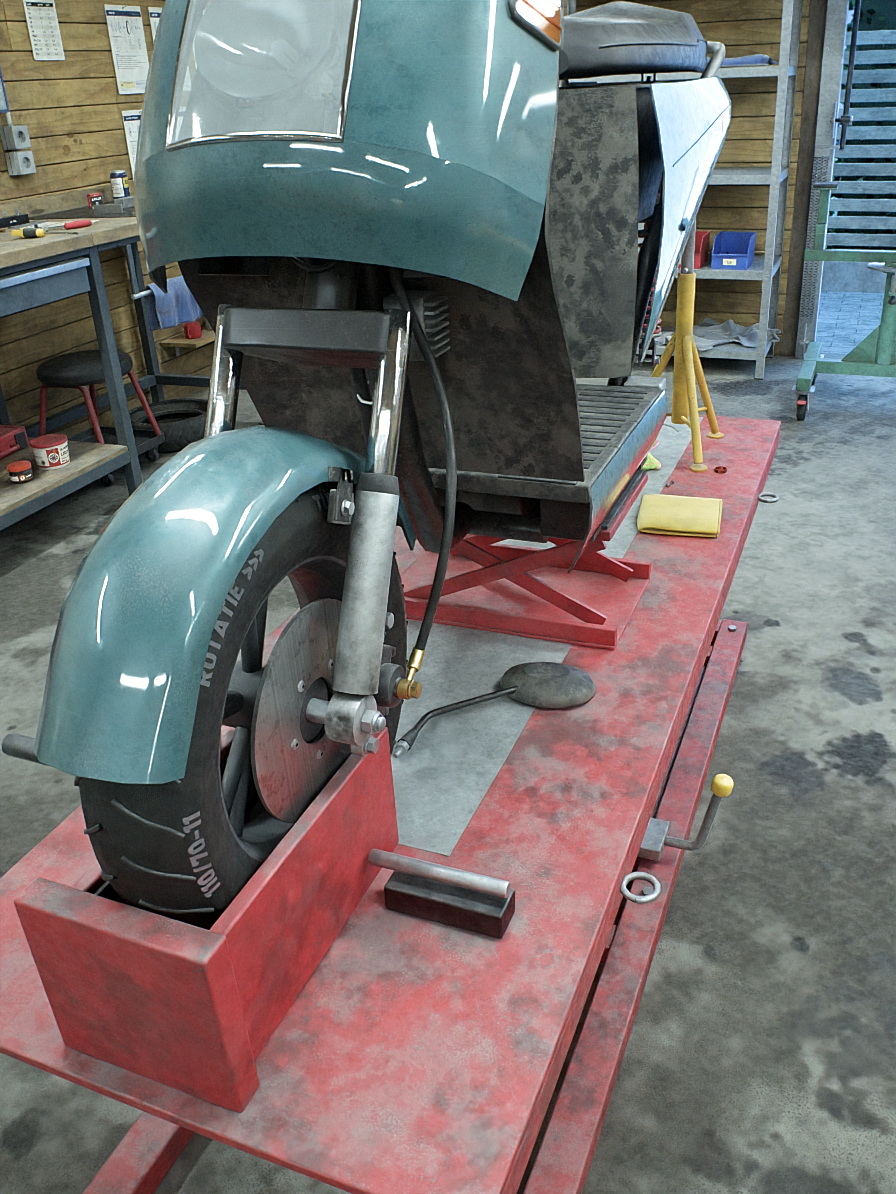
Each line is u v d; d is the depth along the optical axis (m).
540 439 1.065
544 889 0.970
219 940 0.706
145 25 3.958
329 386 1.124
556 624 1.382
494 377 1.034
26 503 2.912
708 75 1.747
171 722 0.672
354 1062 0.805
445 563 0.932
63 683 0.687
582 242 1.373
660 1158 1.230
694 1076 1.332
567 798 1.091
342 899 0.923
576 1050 1.328
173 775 0.677
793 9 4.025
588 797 1.091
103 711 0.670
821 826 1.763
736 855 1.710
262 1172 1.239
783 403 3.996
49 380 3.370
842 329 5.083
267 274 0.928
